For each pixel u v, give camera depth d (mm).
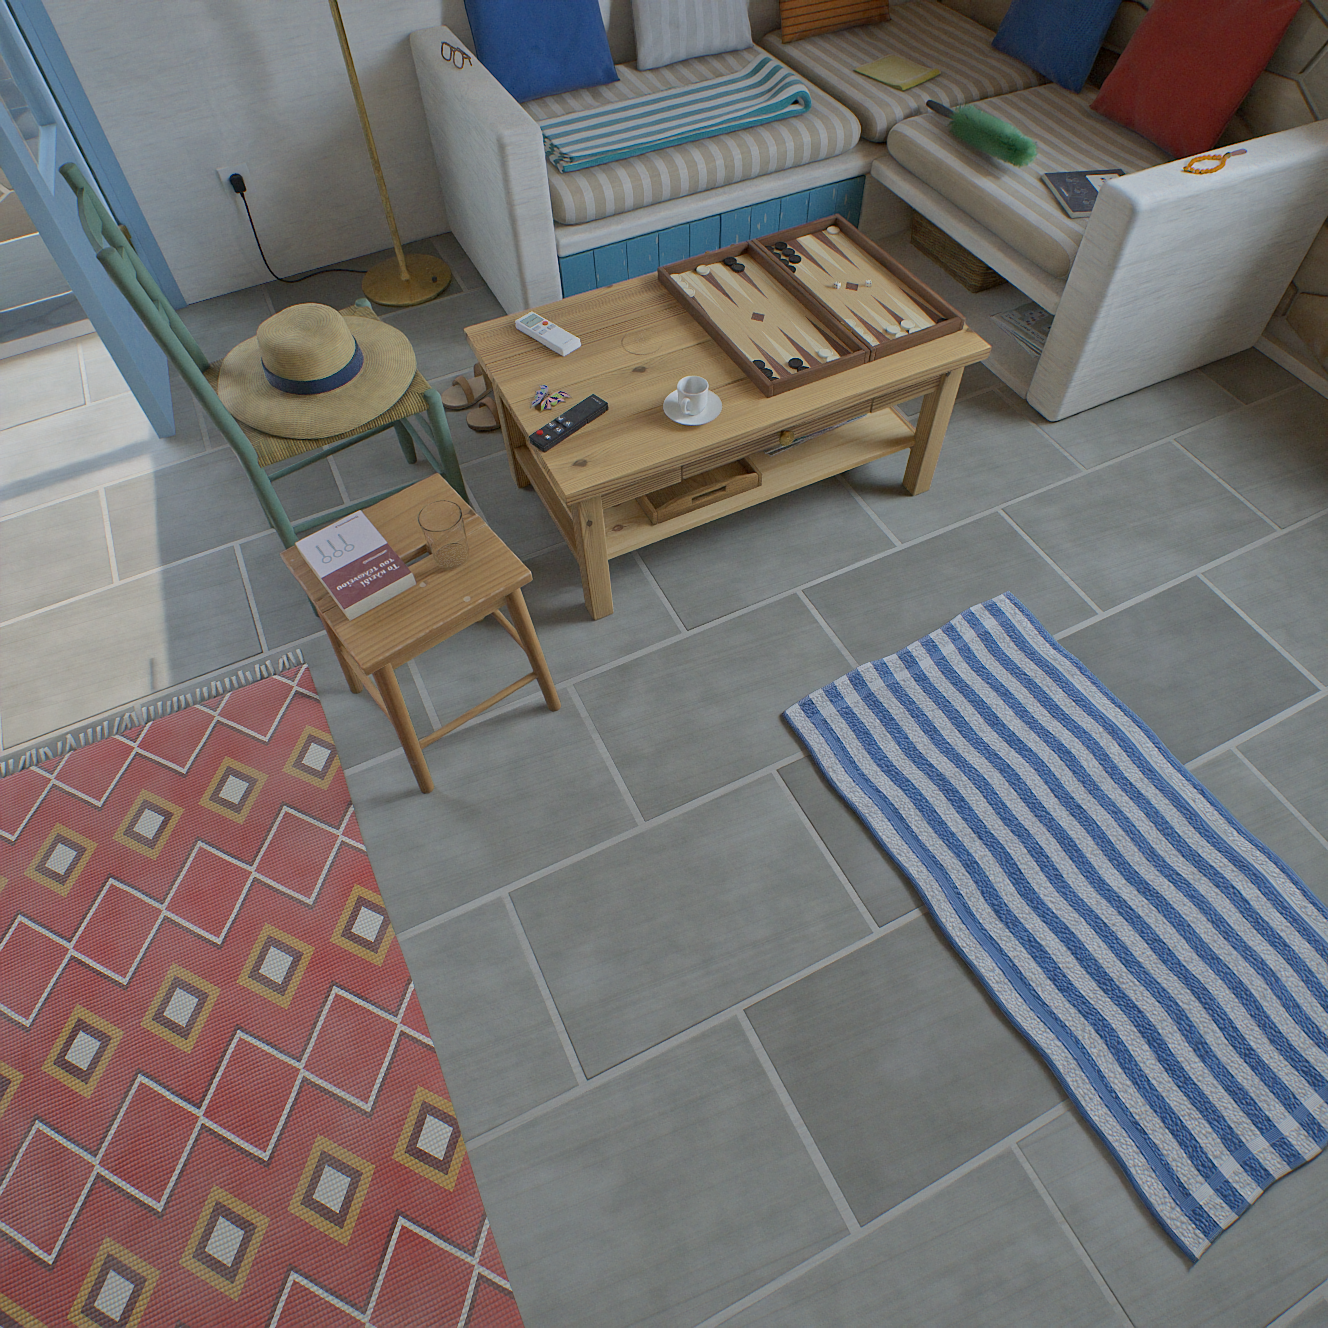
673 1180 1372
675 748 1815
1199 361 2441
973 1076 1448
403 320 2689
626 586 2064
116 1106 1439
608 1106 1435
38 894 1653
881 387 1811
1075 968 1537
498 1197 1363
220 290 2782
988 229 2334
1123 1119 1396
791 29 2801
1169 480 2229
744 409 1769
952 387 1962
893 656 1923
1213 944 1552
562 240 2371
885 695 1866
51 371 2591
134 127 2368
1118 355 2244
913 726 1824
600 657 1950
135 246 2571
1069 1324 1251
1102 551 2097
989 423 2363
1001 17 2889
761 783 1764
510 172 2161
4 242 2645
